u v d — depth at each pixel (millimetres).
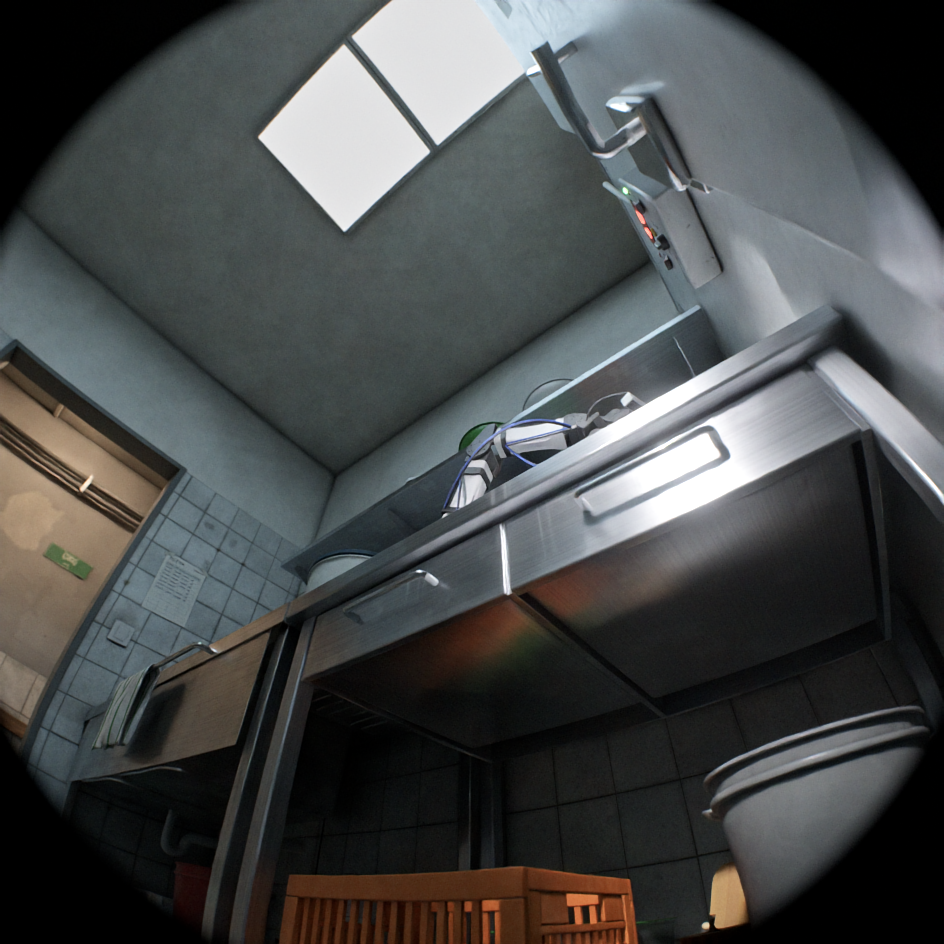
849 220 258
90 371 2095
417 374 2760
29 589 2365
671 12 281
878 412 429
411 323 2550
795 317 670
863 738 355
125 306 2430
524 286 2411
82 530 2787
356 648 754
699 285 930
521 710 898
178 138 1903
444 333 2588
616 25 399
